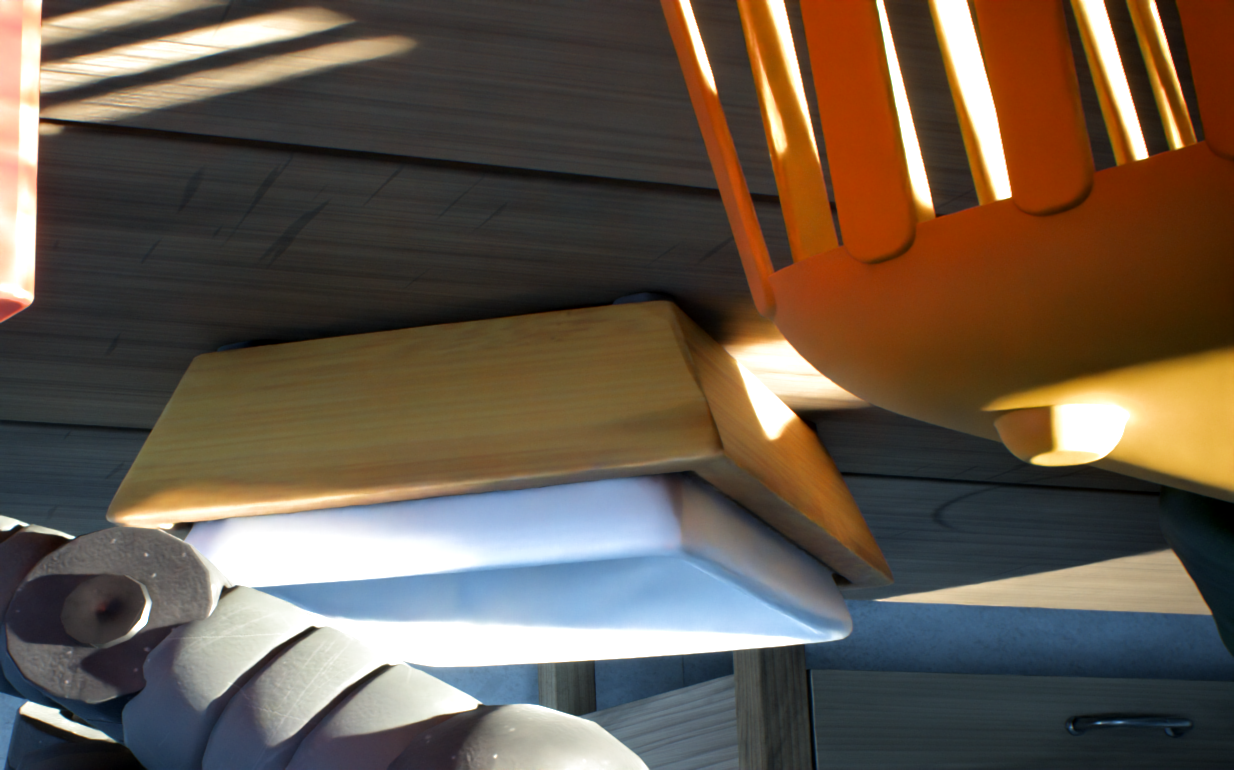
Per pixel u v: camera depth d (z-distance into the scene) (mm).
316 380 344
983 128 160
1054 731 1895
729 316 349
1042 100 110
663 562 419
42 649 163
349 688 155
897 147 116
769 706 1811
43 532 171
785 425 381
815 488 378
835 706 1831
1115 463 137
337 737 152
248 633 159
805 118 143
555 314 334
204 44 242
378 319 347
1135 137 178
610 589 424
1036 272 113
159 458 346
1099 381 118
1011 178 111
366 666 156
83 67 247
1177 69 253
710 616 420
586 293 335
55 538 171
